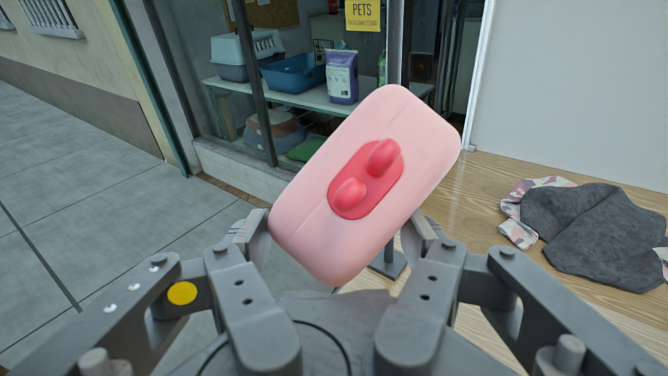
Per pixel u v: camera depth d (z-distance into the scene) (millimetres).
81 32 2446
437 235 131
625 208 592
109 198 2349
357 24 1176
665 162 668
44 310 1557
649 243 530
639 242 534
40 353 68
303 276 1629
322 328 76
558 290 88
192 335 1397
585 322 76
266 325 66
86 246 1926
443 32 949
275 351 59
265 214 148
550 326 80
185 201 2254
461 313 489
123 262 1794
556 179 730
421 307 75
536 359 75
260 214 143
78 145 3189
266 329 65
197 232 1968
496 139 858
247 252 119
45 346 70
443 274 87
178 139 2363
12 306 1589
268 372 56
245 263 94
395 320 67
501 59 756
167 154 2683
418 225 131
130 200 2309
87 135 3392
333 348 71
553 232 610
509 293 105
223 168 2326
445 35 950
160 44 2050
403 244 153
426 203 719
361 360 67
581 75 680
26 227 2121
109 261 1808
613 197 608
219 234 1939
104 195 2387
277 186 1994
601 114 693
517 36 714
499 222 652
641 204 670
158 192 2374
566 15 646
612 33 619
